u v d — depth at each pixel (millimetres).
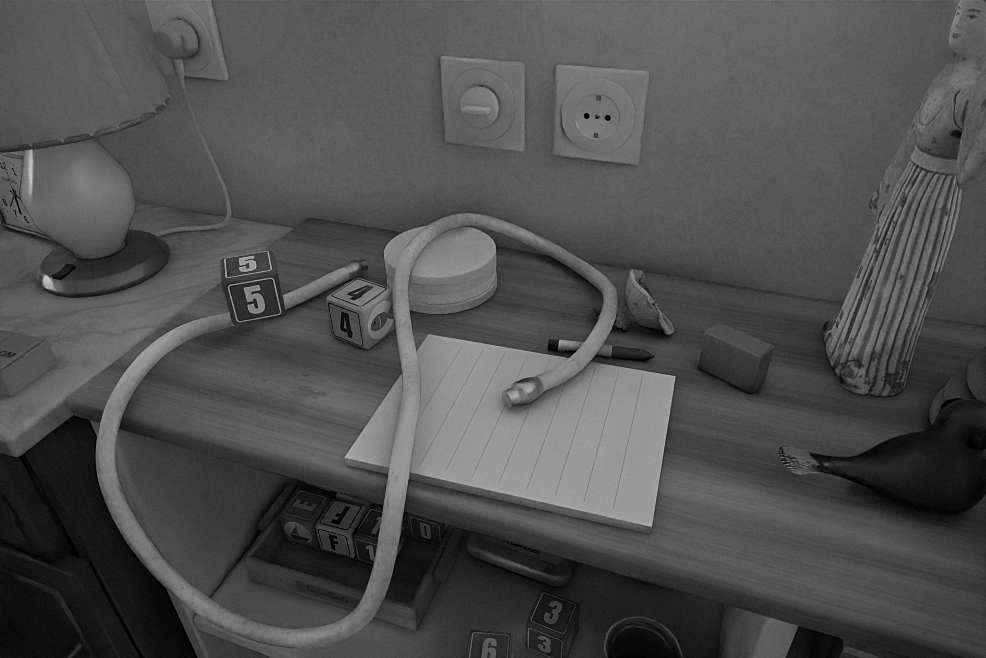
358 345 570
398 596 689
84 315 656
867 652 509
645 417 488
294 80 715
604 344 558
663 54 579
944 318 615
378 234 743
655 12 564
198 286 698
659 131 614
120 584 666
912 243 458
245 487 723
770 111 574
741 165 605
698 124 599
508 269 677
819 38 534
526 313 612
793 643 649
